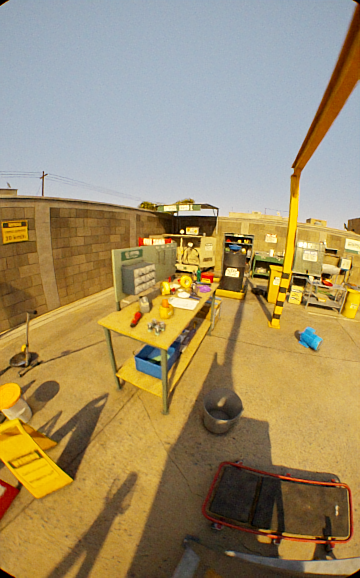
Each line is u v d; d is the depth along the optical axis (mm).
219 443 1018
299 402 1291
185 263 6426
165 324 1257
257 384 1592
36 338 2051
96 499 551
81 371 1646
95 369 1712
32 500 395
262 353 2091
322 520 290
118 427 1108
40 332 2209
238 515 461
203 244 5600
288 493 524
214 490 677
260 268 5881
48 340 2063
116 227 4252
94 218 3547
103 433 1032
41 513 345
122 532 390
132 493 637
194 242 6127
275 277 3578
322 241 5067
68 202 2837
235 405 1195
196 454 938
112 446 942
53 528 291
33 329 2249
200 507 573
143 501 596
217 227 6556
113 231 4183
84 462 773
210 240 5741
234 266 3898
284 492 538
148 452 938
